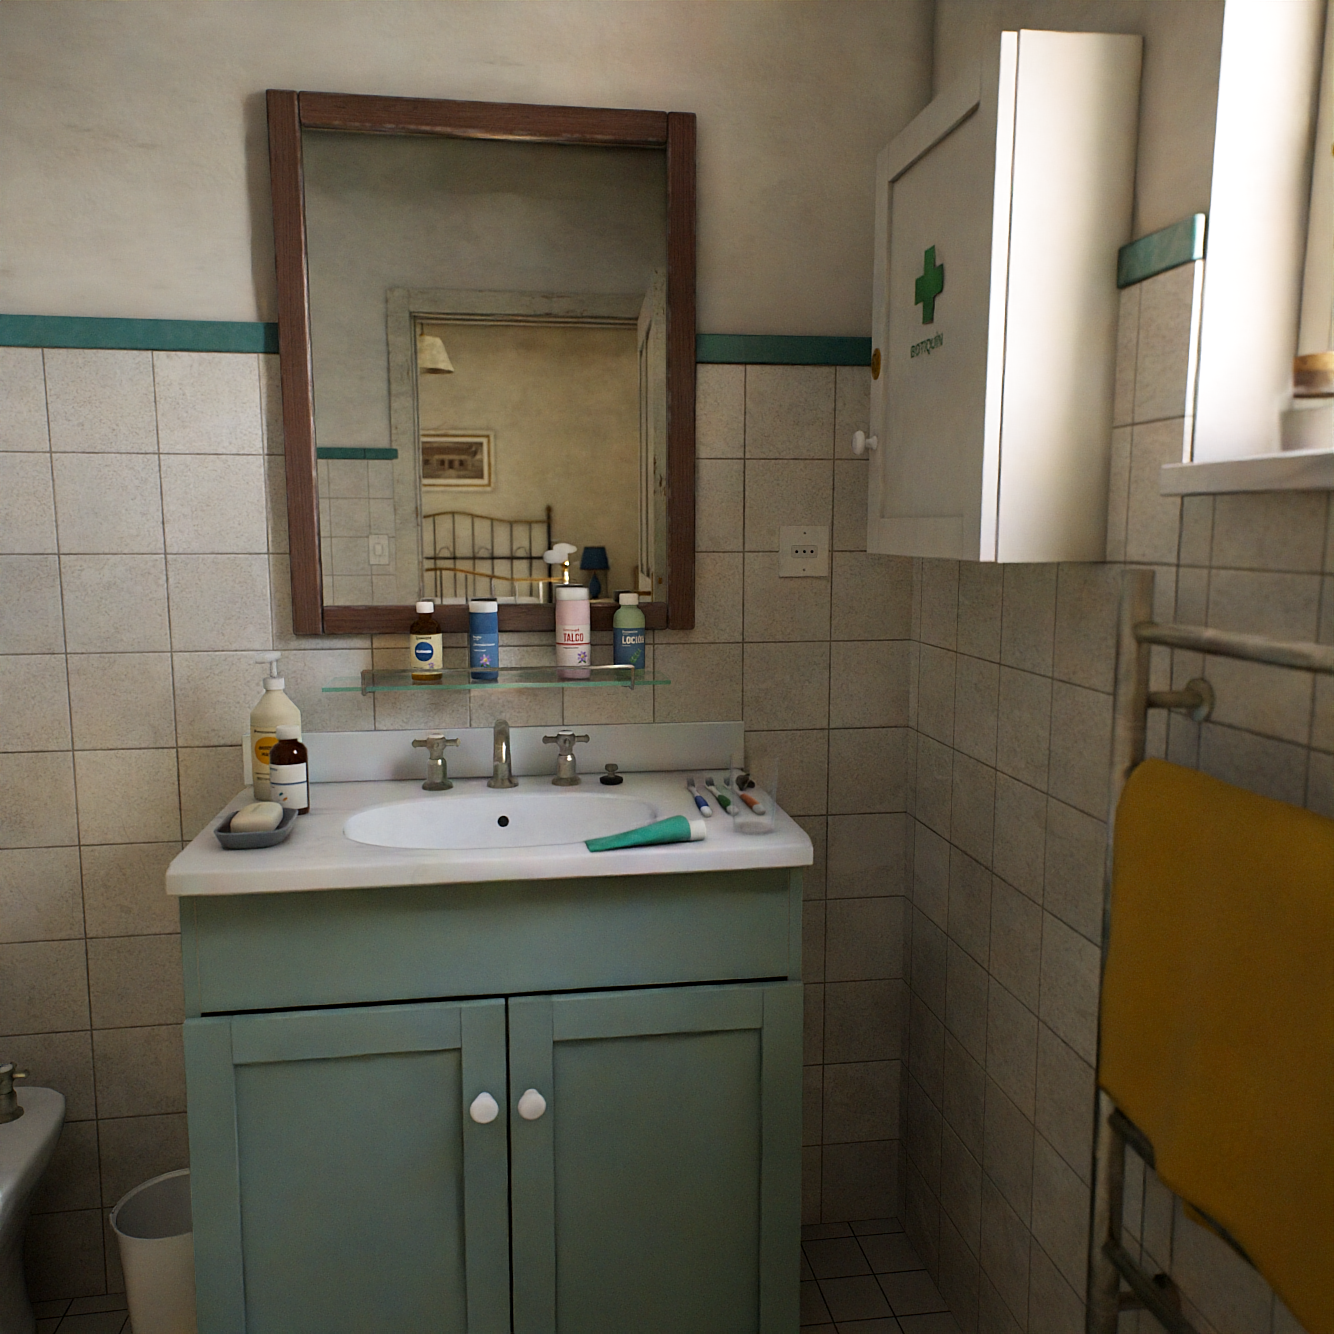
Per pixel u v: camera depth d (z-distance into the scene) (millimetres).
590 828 1689
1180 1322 1046
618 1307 1492
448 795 1681
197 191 1657
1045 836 1439
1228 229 1107
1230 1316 1098
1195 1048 957
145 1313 1629
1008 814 1542
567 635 1718
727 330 1792
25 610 1689
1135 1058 1066
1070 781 1373
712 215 1765
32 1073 1779
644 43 1718
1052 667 1411
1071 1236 1400
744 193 1768
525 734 1801
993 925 1598
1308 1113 830
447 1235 1445
